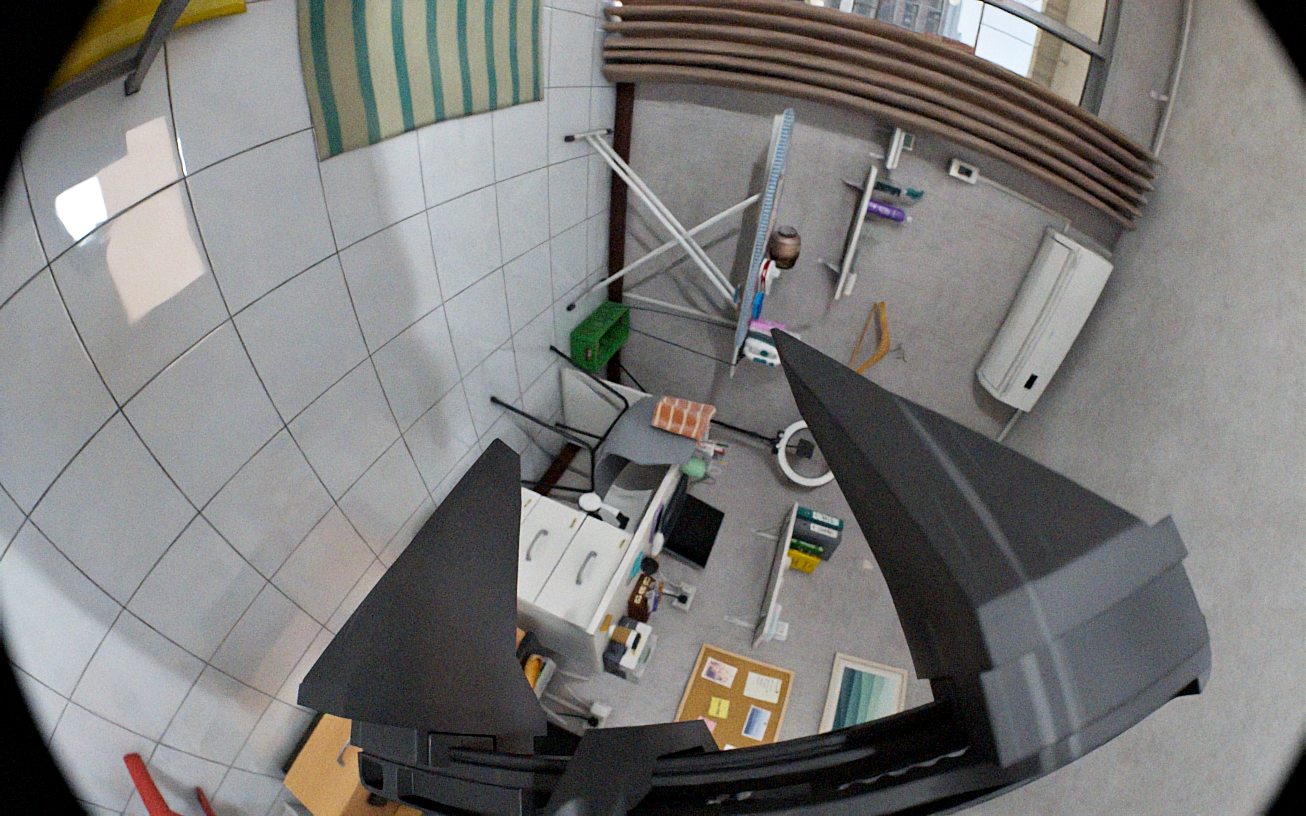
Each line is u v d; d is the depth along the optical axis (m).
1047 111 0.897
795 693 1.538
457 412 1.411
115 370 0.314
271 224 0.570
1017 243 1.385
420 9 0.620
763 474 2.430
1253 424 0.441
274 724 0.715
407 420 1.176
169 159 0.299
